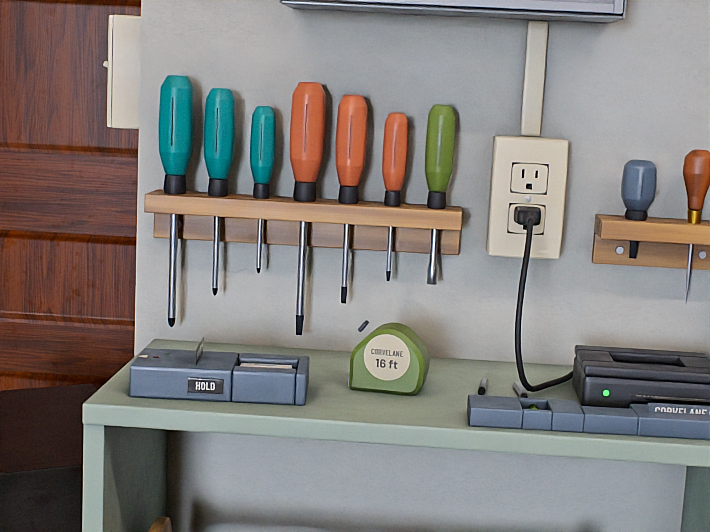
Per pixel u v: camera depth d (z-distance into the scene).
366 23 1.176
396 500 1.250
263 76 1.192
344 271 1.183
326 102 1.191
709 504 1.115
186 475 1.263
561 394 1.100
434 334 1.220
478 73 1.176
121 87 1.231
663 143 1.173
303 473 1.253
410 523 1.253
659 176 1.178
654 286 1.196
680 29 1.155
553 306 1.206
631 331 1.204
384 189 1.200
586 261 1.197
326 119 1.194
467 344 1.219
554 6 1.058
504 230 1.157
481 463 1.237
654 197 1.146
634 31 1.159
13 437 1.707
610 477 1.229
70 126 2.540
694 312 1.197
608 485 1.231
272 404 1.020
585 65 1.167
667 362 1.102
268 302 1.227
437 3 1.065
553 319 1.208
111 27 1.223
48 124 2.543
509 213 1.153
